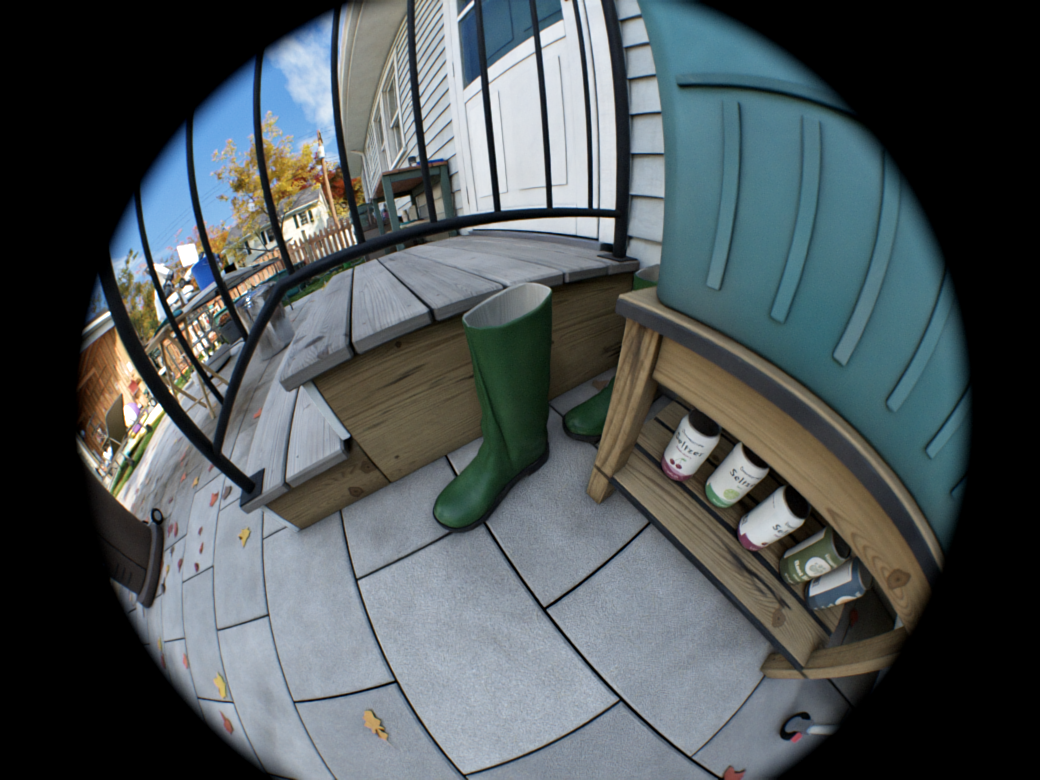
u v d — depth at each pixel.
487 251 0.678
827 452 0.104
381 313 0.365
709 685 0.185
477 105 0.563
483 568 0.403
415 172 0.945
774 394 0.126
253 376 1.084
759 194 0.077
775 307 0.110
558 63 0.254
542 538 0.438
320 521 0.457
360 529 0.452
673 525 0.320
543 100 0.215
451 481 0.491
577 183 0.537
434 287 0.431
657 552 0.391
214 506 0.433
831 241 0.053
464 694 0.234
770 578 0.218
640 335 0.227
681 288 0.173
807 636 0.119
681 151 0.098
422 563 0.408
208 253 0.112
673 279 0.175
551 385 0.664
